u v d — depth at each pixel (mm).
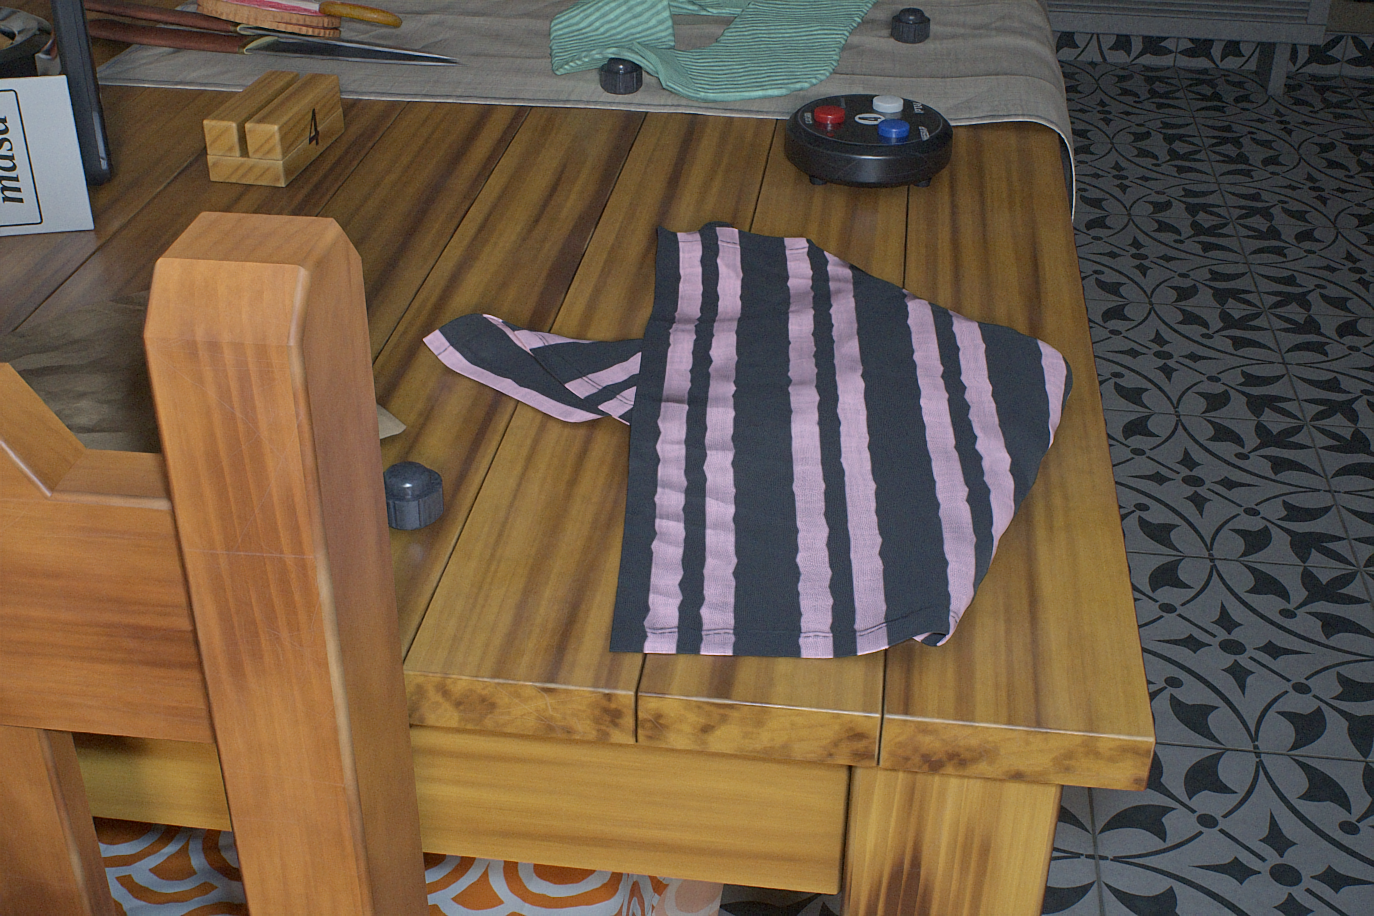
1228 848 1492
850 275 710
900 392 612
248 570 363
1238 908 1430
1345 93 3247
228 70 970
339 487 365
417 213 794
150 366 339
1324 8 3091
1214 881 1457
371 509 391
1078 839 1501
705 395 621
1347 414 2164
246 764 393
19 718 415
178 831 870
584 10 1022
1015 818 524
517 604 529
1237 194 2799
